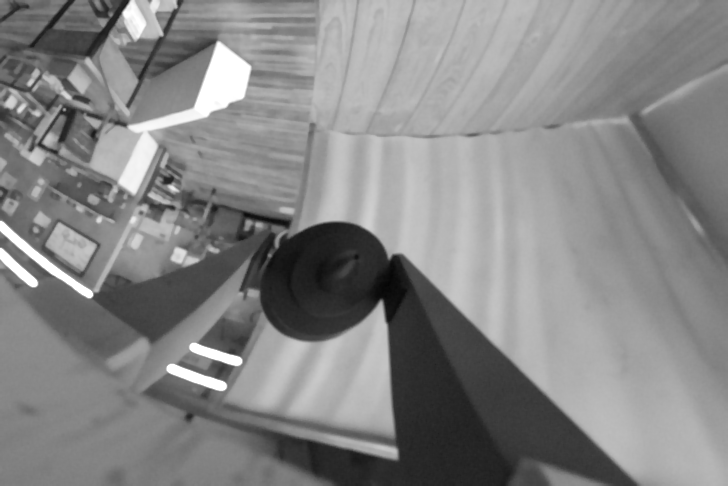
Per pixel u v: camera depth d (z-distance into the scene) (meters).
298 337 0.050
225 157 3.445
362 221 0.436
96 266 2.934
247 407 0.176
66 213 3.734
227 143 3.096
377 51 0.426
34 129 5.115
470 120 0.372
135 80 1.293
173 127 3.402
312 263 0.063
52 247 3.311
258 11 1.619
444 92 0.385
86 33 1.163
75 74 1.020
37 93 5.174
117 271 5.722
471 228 0.233
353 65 0.475
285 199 3.859
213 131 3.013
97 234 3.323
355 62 0.468
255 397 0.194
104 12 1.575
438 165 0.412
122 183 3.400
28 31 3.297
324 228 0.077
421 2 0.324
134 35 1.393
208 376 2.485
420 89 0.418
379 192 0.471
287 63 1.793
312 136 0.649
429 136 1.532
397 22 0.370
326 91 0.559
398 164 0.485
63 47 1.150
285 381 0.207
